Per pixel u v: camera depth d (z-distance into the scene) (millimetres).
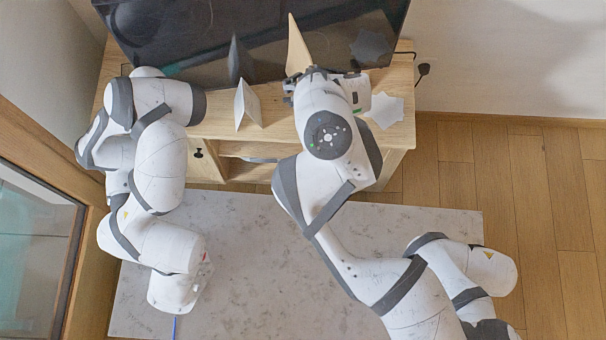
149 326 1359
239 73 1347
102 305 1780
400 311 691
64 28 1450
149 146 963
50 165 1371
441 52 1639
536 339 1849
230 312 1375
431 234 1079
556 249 1961
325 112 643
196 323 1363
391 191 2026
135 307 1374
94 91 1668
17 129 1209
